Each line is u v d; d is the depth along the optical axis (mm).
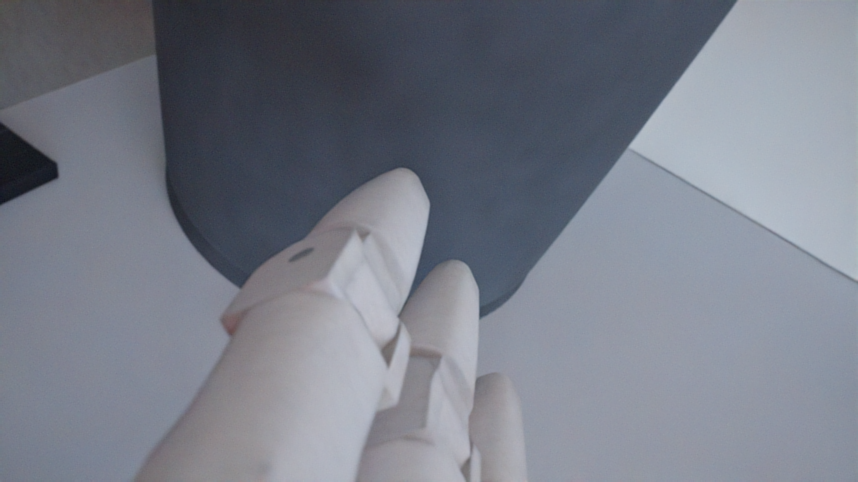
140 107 404
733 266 487
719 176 543
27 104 374
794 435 378
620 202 502
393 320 65
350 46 207
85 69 1019
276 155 251
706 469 339
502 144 235
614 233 469
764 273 494
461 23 195
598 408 346
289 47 215
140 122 394
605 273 432
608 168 299
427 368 73
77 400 261
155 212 346
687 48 240
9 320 276
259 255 300
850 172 491
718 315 438
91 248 317
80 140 367
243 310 54
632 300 420
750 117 507
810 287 501
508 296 375
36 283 293
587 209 480
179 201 341
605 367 369
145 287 310
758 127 508
